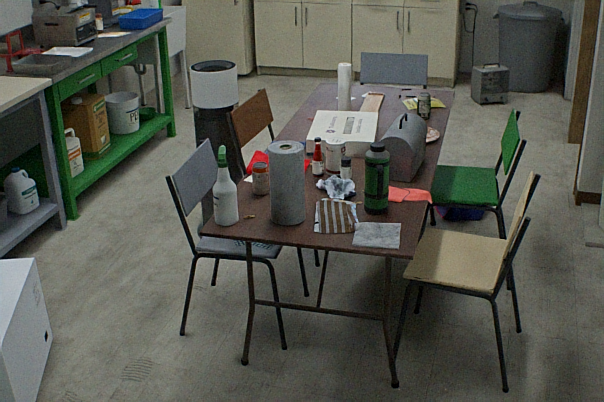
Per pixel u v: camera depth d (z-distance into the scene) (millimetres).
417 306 3378
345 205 2743
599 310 3363
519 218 2564
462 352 3128
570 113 5359
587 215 4168
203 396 2918
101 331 3325
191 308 3484
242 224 2663
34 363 2900
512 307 3416
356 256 3884
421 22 6241
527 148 5169
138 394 2932
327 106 3810
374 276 3702
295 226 2640
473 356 3100
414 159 2928
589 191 4287
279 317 3119
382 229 2589
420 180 2966
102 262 3884
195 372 3055
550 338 3188
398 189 2870
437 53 6319
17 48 4052
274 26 6644
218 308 3480
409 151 2881
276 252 3025
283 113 5933
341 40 6520
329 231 2592
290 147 2594
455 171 3710
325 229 2600
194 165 3134
